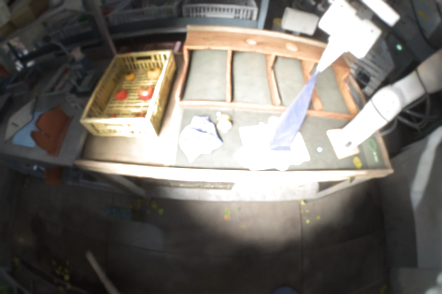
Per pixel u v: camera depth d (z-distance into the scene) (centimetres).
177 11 77.9
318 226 130.6
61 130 61.4
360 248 119.0
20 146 55.7
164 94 69.1
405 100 35.7
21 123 61.2
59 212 117.3
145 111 66.9
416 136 177.8
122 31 79.4
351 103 73.3
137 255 112.4
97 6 54.0
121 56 69.6
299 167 60.2
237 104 68.0
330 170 60.2
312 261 116.3
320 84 82.3
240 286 107.1
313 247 122.1
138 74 79.1
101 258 106.2
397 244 102.4
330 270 111.4
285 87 78.6
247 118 68.6
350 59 81.2
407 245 89.9
